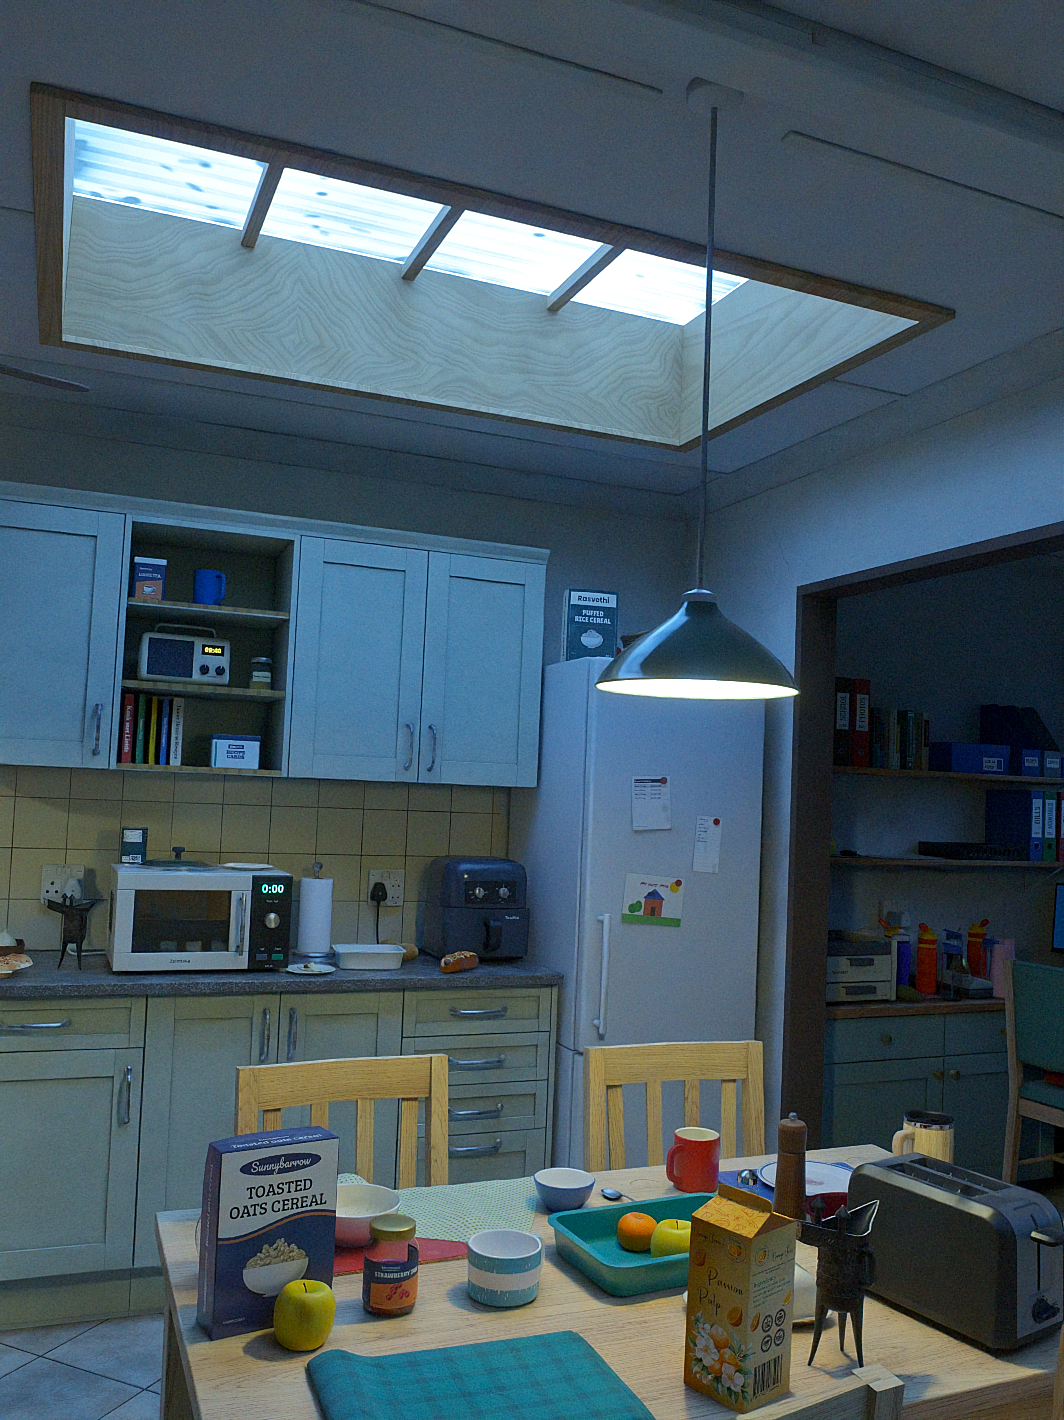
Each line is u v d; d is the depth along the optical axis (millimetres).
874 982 4051
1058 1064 3853
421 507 3941
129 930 3062
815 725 3610
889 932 4383
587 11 1527
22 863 3413
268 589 3701
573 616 3665
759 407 3196
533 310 3414
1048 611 5027
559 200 2154
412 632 3568
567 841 3513
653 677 1600
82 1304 2980
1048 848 4687
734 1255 1303
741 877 3567
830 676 3640
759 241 2279
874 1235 1597
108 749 3215
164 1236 1711
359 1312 1493
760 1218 1317
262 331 3103
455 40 1685
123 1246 2964
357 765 3486
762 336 3182
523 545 4081
